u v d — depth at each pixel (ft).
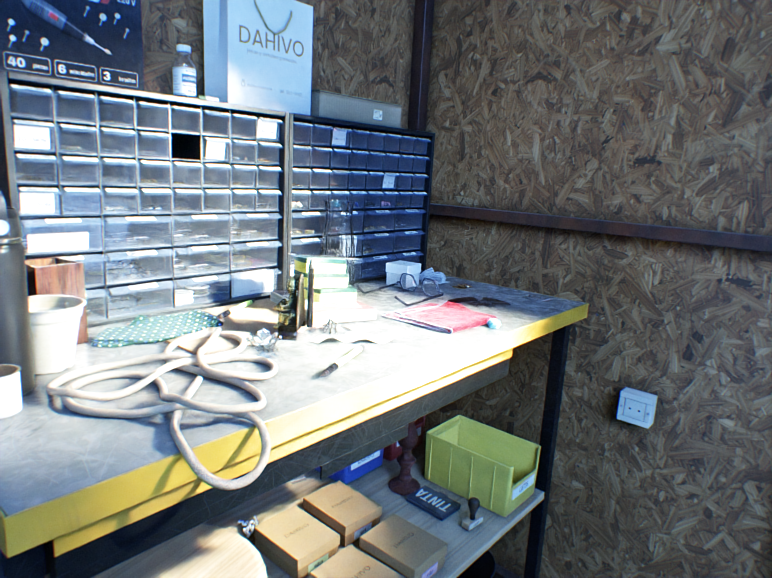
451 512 4.145
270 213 3.906
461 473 4.352
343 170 4.297
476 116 5.111
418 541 3.582
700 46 3.910
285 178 3.771
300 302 2.996
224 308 3.467
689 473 4.299
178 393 2.211
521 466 4.537
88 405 2.066
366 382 2.428
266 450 1.888
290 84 3.841
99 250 2.994
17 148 3.035
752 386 3.957
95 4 2.875
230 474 2.002
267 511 4.075
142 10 3.431
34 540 1.476
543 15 4.598
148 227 3.450
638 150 4.250
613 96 4.320
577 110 4.511
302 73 3.905
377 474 4.643
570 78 4.517
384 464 4.806
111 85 2.998
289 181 3.801
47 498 1.504
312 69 4.481
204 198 3.710
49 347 2.295
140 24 3.049
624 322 4.474
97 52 2.922
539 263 4.885
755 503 4.037
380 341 2.996
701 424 4.201
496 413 5.363
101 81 2.959
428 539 3.607
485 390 5.412
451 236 5.449
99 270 3.062
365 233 5.024
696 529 4.318
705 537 4.283
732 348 4.007
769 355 3.868
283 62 3.764
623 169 4.337
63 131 3.142
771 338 3.849
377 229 4.764
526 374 5.101
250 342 2.801
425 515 4.128
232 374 2.303
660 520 4.485
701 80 3.930
